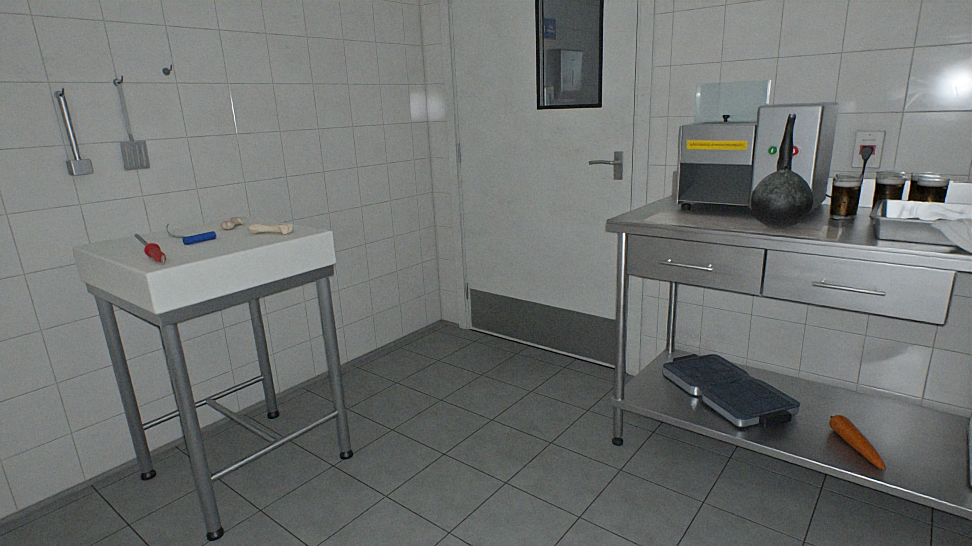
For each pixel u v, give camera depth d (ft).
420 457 7.080
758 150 5.986
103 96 6.340
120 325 6.830
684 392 7.092
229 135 7.525
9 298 5.951
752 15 6.696
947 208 5.410
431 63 9.955
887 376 6.780
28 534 6.020
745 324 7.682
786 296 5.374
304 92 8.301
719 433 6.224
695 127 6.328
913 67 5.904
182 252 5.578
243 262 5.553
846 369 7.041
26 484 6.319
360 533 5.846
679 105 7.487
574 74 13.326
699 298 7.994
